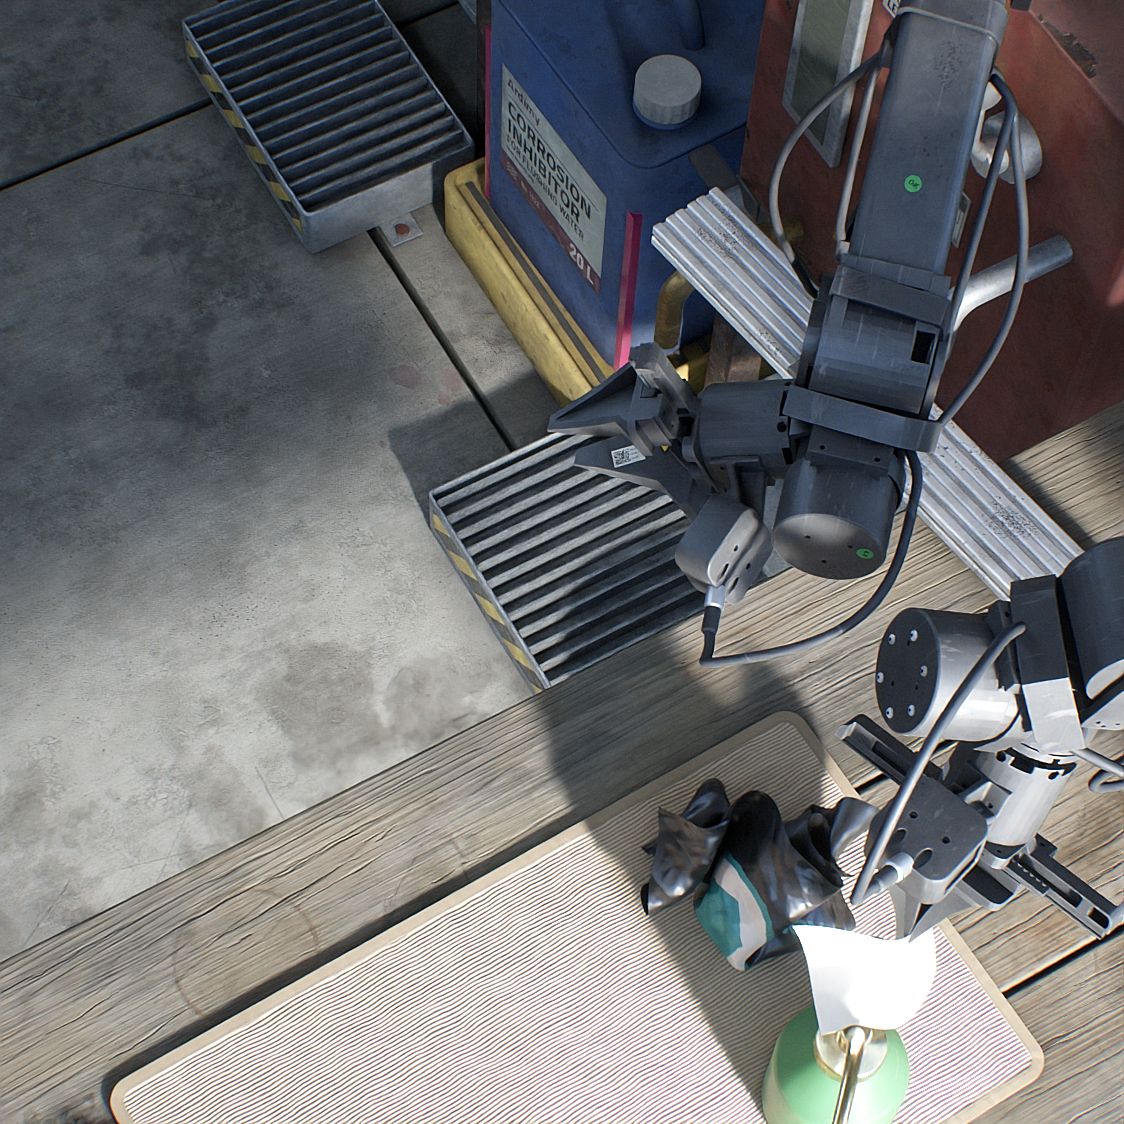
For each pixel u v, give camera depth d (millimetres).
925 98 1285
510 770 1536
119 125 2882
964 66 1286
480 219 2728
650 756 1544
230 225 2817
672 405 1375
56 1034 1442
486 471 2591
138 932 1475
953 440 1648
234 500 2639
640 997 1463
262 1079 1430
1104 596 1131
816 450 1301
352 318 2760
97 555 2600
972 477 1631
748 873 1435
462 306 2774
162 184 2843
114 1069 1433
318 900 1489
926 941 1324
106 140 2872
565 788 1531
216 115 2895
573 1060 1442
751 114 2161
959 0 1286
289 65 2889
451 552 2581
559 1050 1445
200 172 2853
